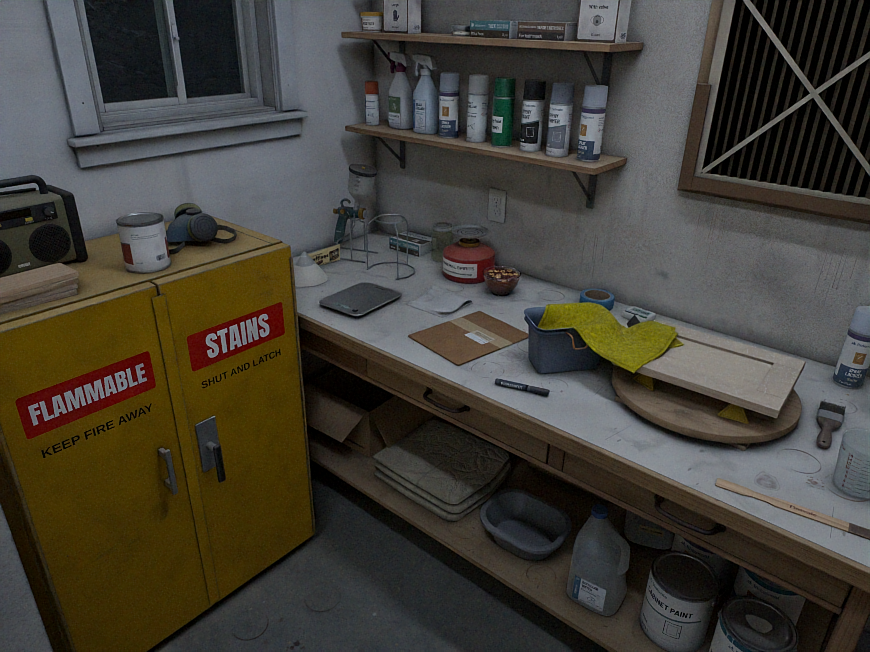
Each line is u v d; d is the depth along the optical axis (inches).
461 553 78.55
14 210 59.13
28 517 57.76
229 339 68.88
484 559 77.45
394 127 90.61
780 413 56.69
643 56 70.10
